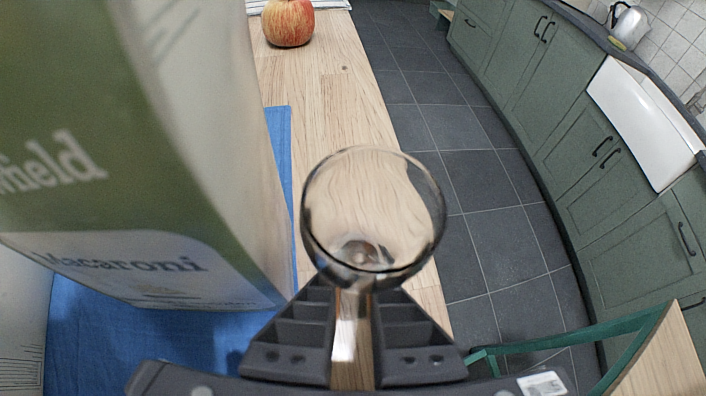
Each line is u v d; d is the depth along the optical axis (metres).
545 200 1.336
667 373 0.151
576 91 0.948
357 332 0.160
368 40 2.097
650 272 0.609
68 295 0.136
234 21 0.058
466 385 0.056
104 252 0.060
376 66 1.864
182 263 0.072
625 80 0.649
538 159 1.298
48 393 0.087
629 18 0.695
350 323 0.163
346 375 0.145
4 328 0.073
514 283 1.066
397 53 2.009
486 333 0.944
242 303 0.131
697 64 0.496
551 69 1.081
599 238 0.903
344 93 0.284
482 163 1.434
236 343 0.148
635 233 0.702
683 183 0.470
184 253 0.065
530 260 1.131
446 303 1.011
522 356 0.883
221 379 0.055
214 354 0.141
